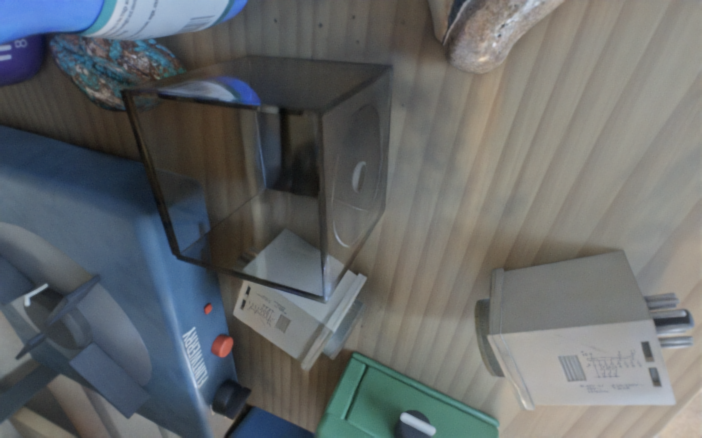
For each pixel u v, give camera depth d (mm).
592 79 143
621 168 154
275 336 228
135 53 190
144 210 199
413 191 196
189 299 248
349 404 248
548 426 245
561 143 158
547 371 163
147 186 215
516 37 132
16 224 251
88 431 568
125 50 190
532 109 156
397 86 172
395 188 199
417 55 162
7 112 298
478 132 168
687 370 188
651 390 149
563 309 157
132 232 203
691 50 128
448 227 199
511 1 121
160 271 220
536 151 163
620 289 152
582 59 141
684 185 149
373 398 253
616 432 225
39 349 372
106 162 237
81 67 202
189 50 204
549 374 163
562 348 154
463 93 163
